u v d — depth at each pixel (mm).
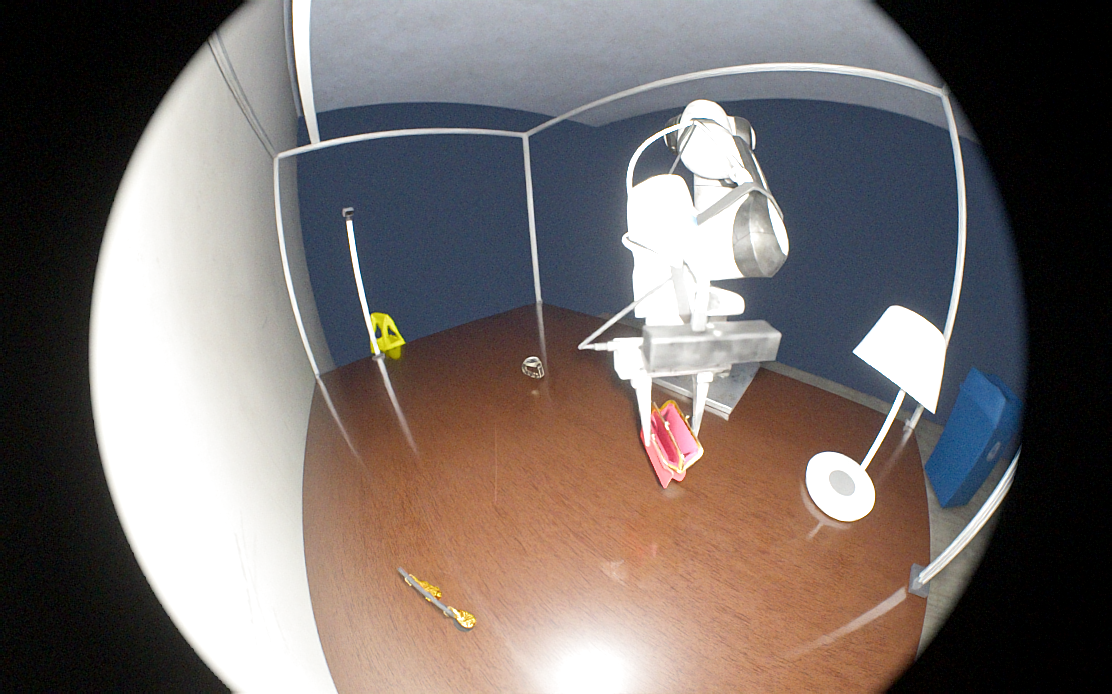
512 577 329
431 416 711
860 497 285
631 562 339
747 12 504
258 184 555
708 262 319
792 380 712
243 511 229
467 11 712
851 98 763
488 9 731
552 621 264
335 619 203
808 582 215
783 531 315
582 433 627
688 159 386
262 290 640
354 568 299
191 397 185
